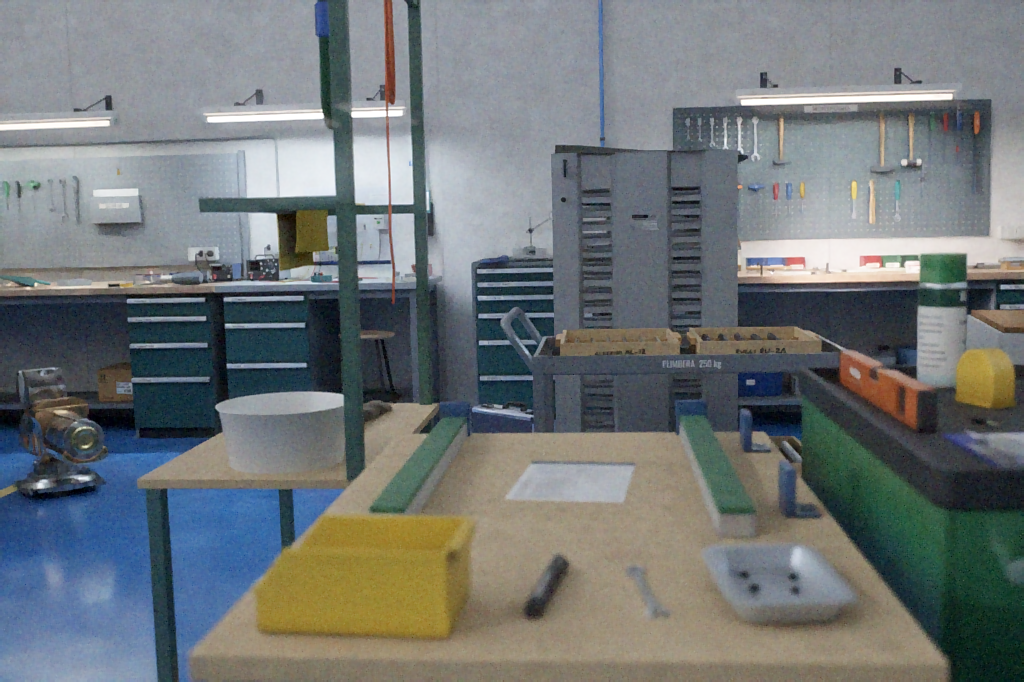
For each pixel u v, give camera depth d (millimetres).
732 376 3426
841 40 6288
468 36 6470
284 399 2159
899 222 6372
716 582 921
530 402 5984
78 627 3201
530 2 6417
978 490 946
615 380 3462
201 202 1862
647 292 3415
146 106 6686
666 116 6422
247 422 1928
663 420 3456
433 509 1262
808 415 1582
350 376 1869
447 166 6566
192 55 6626
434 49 6496
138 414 6133
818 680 802
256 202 1853
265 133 6640
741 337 2919
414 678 829
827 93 5916
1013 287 5574
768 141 6372
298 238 2328
